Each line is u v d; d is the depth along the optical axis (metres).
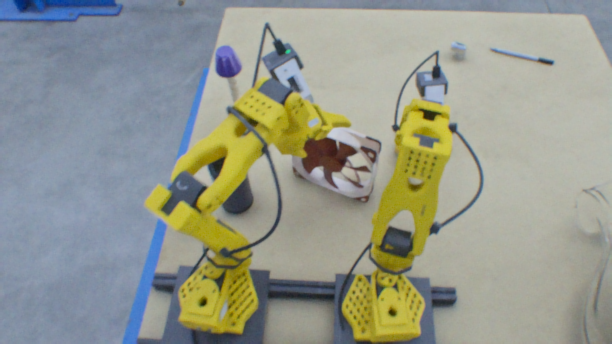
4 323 1.464
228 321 0.556
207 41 2.294
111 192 1.762
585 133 0.775
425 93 0.645
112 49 2.276
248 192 0.671
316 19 0.979
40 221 1.691
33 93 2.102
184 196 0.399
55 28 2.394
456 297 0.591
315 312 0.604
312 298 0.615
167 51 2.255
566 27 0.948
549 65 0.879
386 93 0.842
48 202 1.741
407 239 0.495
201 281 0.530
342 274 0.607
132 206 1.722
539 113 0.805
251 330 0.566
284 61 0.508
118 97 2.071
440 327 0.588
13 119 2.006
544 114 0.803
